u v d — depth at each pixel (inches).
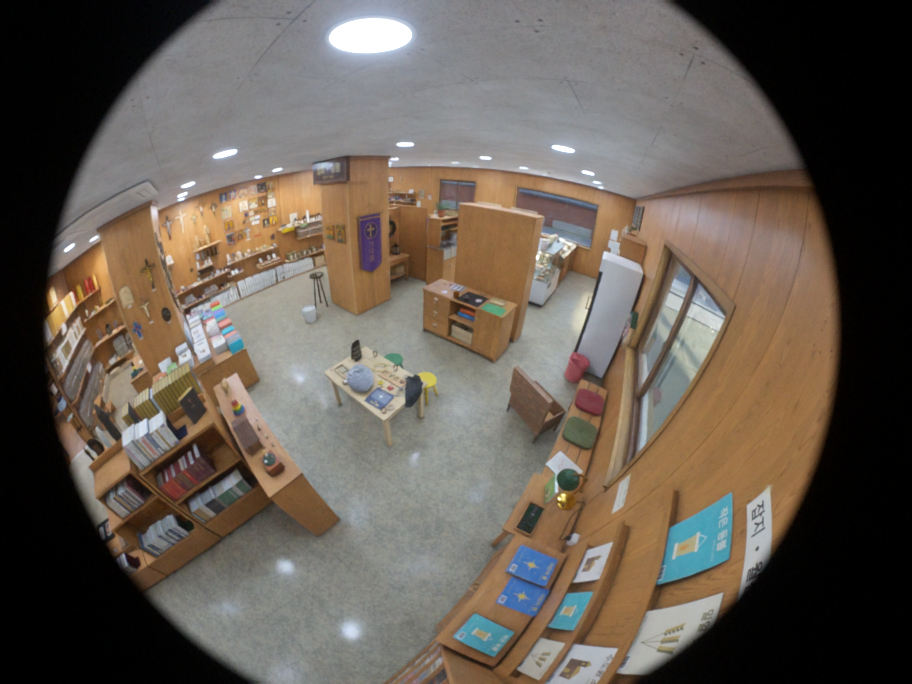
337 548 61.48
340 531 67.10
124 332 103.08
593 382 135.09
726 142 10.90
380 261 183.03
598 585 19.46
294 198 218.87
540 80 18.98
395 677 22.42
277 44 8.62
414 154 142.98
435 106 35.68
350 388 98.72
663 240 74.97
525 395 99.67
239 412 60.28
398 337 165.00
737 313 19.66
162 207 102.99
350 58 14.92
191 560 34.83
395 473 89.92
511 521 54.95
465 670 14.72
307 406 112.95
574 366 130.64
